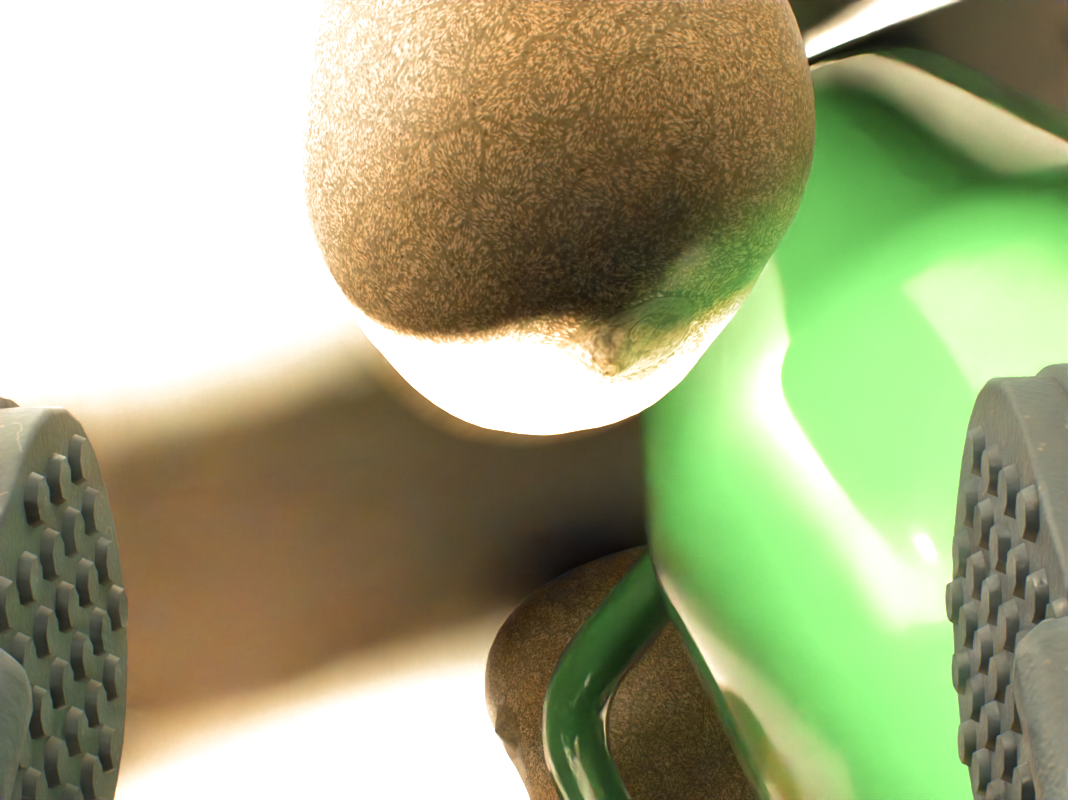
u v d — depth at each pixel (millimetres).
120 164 177
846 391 173
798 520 175
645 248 137
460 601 276
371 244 145
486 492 254
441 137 137
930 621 162
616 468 264
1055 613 91
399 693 292
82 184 177
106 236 184
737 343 185
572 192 134
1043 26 222
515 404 149
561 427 153
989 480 106
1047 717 86
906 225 178
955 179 181
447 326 144
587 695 229
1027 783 98
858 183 186
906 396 170
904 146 188
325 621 264
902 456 168
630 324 143
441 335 145
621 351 144
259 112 180
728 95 135
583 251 137
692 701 253
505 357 144
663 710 253
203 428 216
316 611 261
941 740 160
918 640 163
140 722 265
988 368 167
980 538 109
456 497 252
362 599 263
